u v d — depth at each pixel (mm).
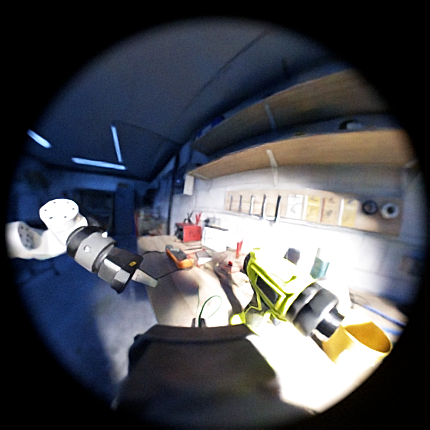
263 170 560
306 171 388
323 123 270
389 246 138
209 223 854
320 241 361
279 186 501
